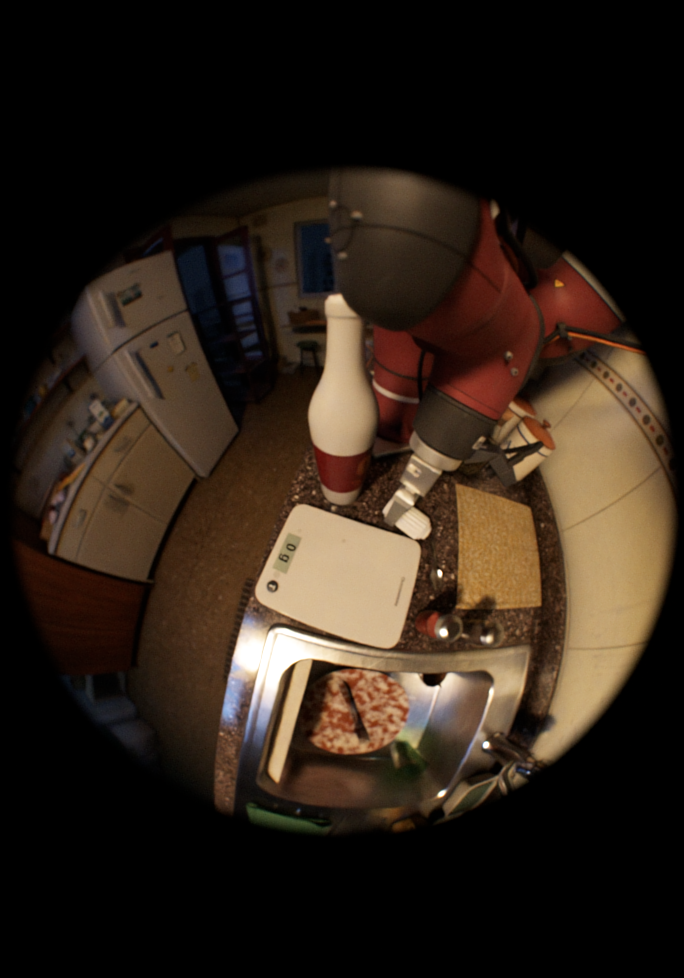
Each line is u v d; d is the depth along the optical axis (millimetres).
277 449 1569
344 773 133
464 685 221
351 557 265
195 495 1335
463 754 96
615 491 110
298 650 212
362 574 253
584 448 185
